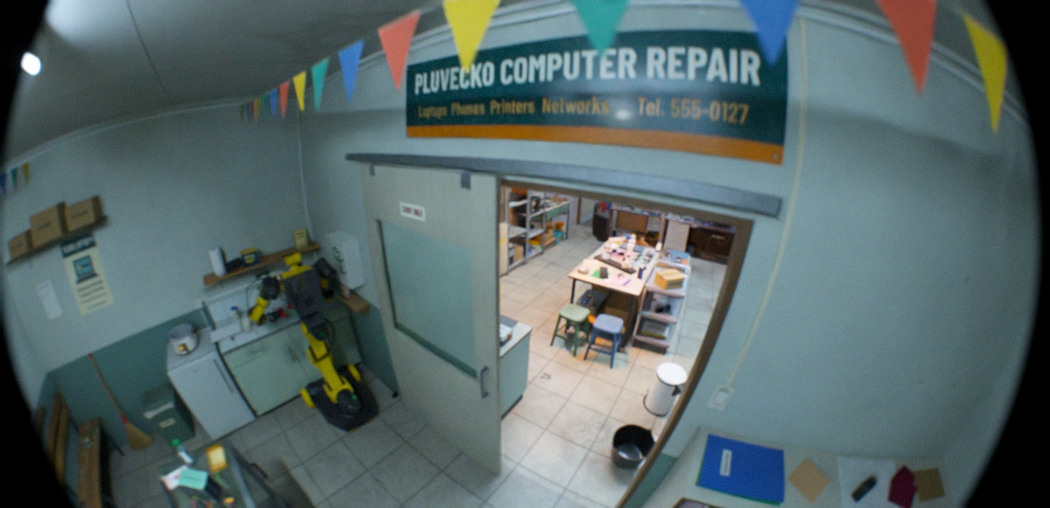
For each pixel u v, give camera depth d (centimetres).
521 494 159.7
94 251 73.5
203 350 143.2
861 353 50.5
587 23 31.4
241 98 168.5
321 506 124.5
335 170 195.6
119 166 88.7
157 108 107.2
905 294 39.6
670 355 298.6
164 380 126.3
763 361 72.3
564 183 98.9
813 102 50.1
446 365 163.3
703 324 350.4
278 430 172.9
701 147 71.0
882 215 43.4
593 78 82.9
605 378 272.3
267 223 215.6
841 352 55.3
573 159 94.8
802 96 51.0
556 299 420.6
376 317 213.3
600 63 80.4
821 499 40.5
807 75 48.3
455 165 117.0
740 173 67.4
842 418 54.1
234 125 171.1
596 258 361.8
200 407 127.8
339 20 85.2
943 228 27.9
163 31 37.9
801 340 63.9
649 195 84.0
